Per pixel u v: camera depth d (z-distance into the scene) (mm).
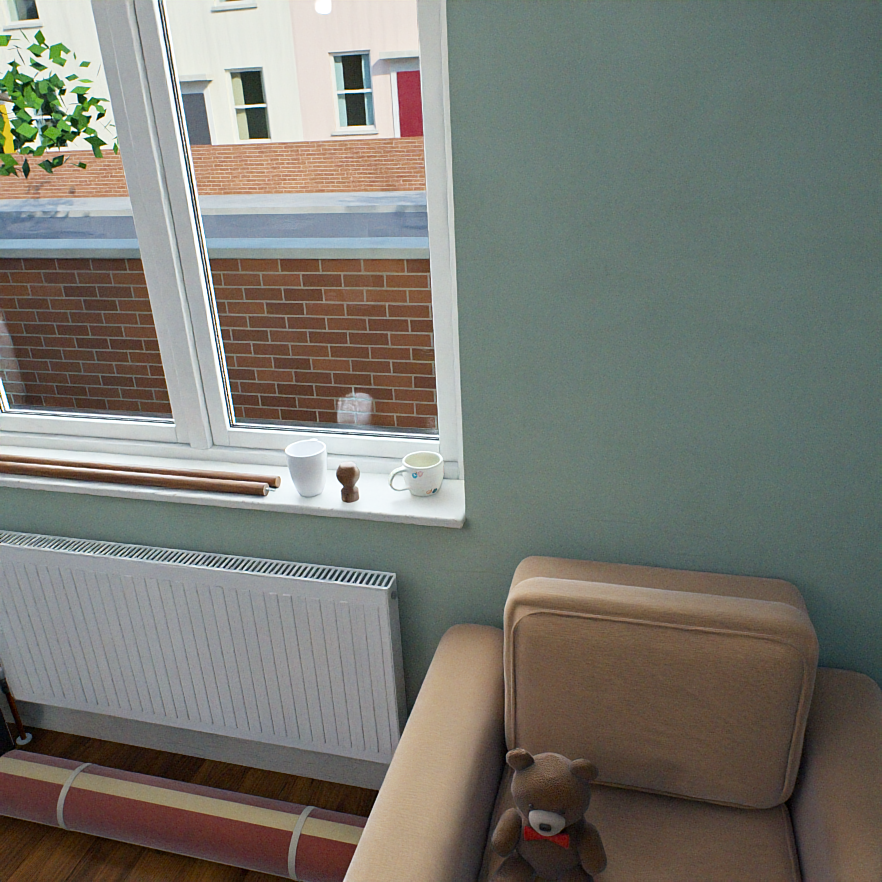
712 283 1299
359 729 1799
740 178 1225
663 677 1237
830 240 1228
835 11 1108
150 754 2132
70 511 1890
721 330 1326
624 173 1266
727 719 1234
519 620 1294
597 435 1461
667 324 1345
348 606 1659
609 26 1187
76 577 1842
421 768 1280
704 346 1344
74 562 1823
